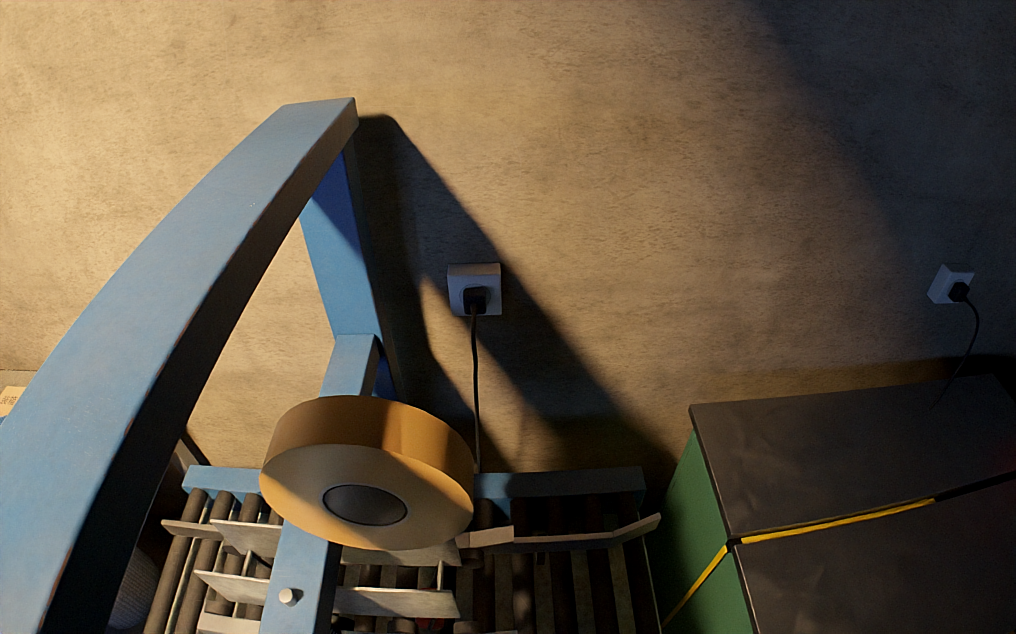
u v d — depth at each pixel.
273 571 0.461
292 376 0.972
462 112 0.652
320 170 0.462
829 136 0.673
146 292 0.270
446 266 0.815
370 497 0.401
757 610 0.629
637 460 1.205
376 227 0.762
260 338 0.903
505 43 0.593
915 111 0.635
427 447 0.380
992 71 0.572
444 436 0.402
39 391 0.204
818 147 0.686
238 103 0.616
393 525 0.435
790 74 0.613
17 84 0.532
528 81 0.627
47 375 0.213
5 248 0.722
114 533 0.171
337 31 0.567
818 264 0.833
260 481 0.387
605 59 0.609
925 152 0.680
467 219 0.761
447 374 0.979
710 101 0.645
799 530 0.736
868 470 0.797
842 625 0.590
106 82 0.563
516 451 1.156
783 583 0.656
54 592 0.129
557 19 0.574
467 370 0.973
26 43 0.496
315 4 0.541
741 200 0.749
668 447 1.176
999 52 0.549
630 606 0.858
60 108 0.573
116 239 0.738
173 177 0.677
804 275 0.849
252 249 0.327
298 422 0.375
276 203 0.365
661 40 0.591
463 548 0.635
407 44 0.587
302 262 0.797
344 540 0.459
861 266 0.838
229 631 0.526
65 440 0.182
